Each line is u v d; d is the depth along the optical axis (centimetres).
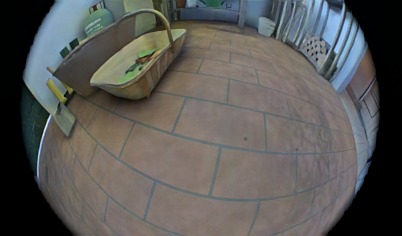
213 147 21.3
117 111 26.6
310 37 45.4
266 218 10.0
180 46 40.8
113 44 29.9
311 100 29.1
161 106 27.6
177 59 42.1
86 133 21.1
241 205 13.4
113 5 38.7
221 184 16.6
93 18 26.9
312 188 10.4
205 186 16.5
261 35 81.2
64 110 21.2
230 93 30.1
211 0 74.4
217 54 44.6
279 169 16.8
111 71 29.5
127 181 15.7
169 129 23.7
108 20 39.6
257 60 43.4
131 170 17.4
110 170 16.3
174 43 29.9
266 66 40.7
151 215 11.7
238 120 24.9
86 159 16.1
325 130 20.0
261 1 72.0
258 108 26.9
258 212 11.6
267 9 78.7
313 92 32.3
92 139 20.3
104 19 35.5
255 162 18.7
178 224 11.1
